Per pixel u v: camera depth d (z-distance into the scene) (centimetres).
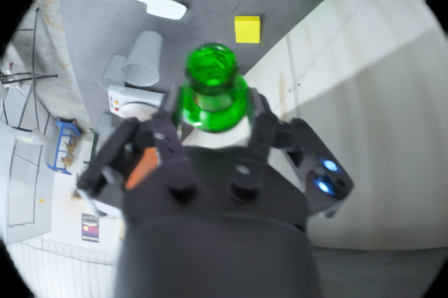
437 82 17.1
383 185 24.7
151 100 80.1
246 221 5.3
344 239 28.9
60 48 153.6
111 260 369.6
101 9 39.8
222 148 11.2
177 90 15.5
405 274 11.1
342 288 12.5
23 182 214.7
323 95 38.4
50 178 331.5
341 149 33.1
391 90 24.6
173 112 13.6
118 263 5.1
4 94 89.9
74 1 34.3
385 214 23.4
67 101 264.2
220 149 11.2
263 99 15.8
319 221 34.8
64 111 297.1
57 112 298.8
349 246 27.7
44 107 268.3
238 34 50.1
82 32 46.1
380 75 26.5
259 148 10.3
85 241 353.9
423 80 19.3
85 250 347.2
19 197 197.8
